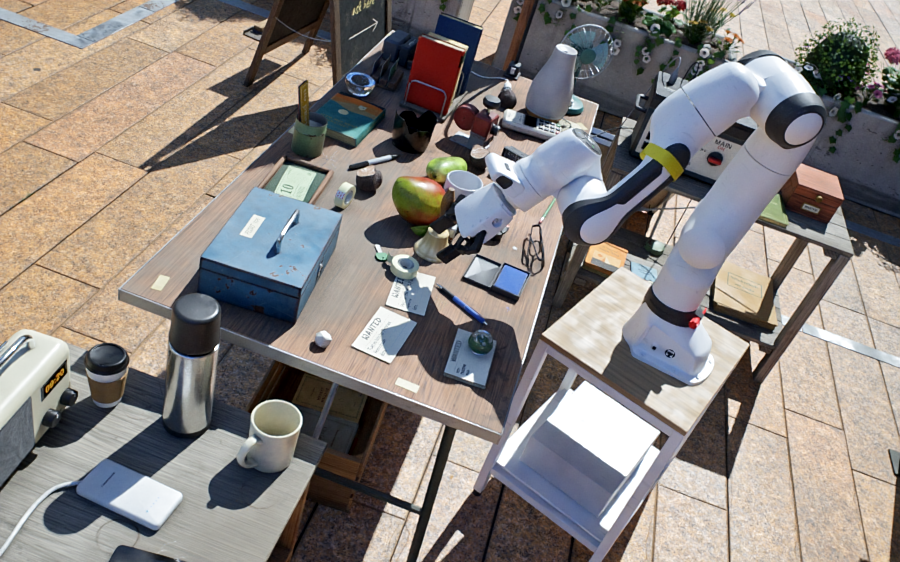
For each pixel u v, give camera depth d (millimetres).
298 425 1306
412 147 1992
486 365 1464
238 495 1271
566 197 1494
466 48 2131
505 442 2043
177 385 1249
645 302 1842
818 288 2618
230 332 1376
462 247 1529
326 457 1911
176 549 1175
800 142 1429
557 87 2270
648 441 2141
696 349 1804
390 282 1591
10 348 1141
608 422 2157
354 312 1495
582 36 2325
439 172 1876
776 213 2574
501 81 2501
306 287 1419
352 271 1587
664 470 2240
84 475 1228
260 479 1304
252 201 1529
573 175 1478
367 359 1409
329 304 1494
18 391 1134
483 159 2008
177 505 1222
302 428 2040
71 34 3526
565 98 2295
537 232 1876
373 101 2172
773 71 1448
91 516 1180
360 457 1916
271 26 3388
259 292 1394
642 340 1840
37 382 1164
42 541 1133
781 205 2630
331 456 1906
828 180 2677
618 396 1760
